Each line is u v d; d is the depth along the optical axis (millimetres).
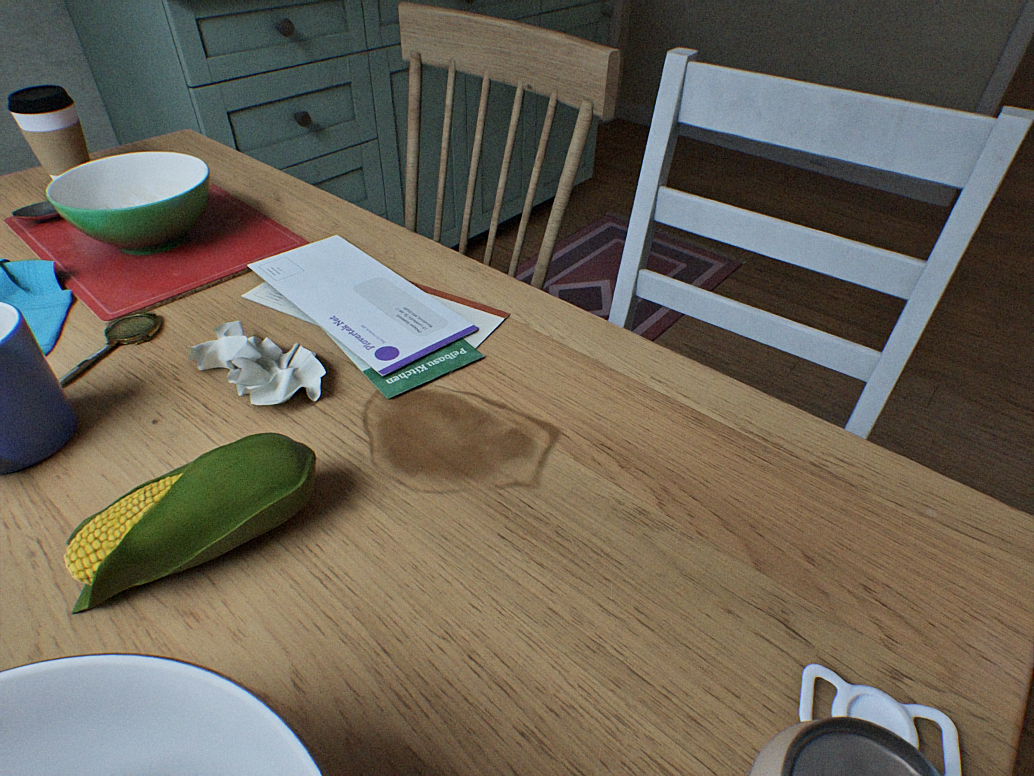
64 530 405
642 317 1938
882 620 372
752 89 769
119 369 528
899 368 787
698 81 801
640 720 326
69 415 462
